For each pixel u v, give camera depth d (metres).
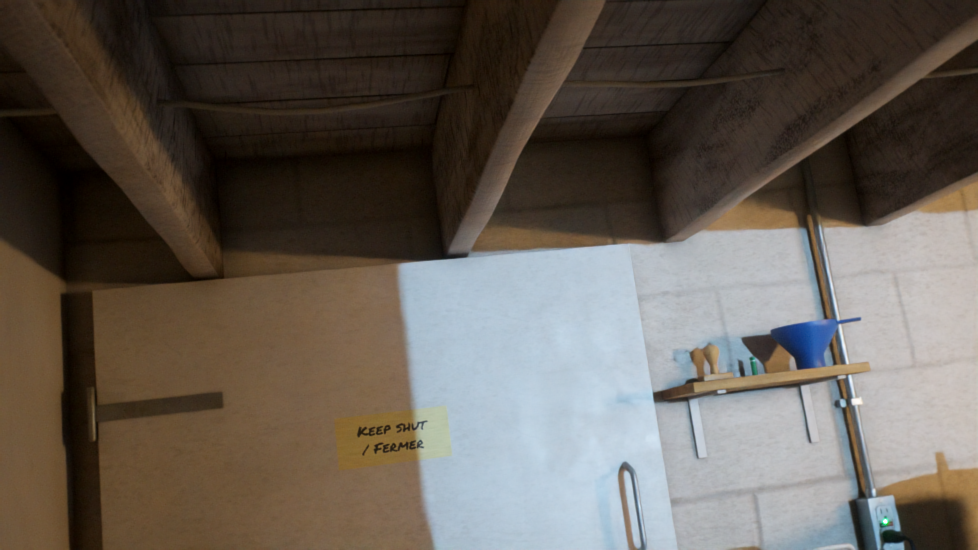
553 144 1.771
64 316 1.533
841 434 1.745
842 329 1.760
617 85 1.194
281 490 1.486
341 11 1.165
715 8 1.292
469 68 1.189
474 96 1.170
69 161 1.548
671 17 1.303
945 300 1.847
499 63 0.993
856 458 1.740
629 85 1.198
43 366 1.400
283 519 1.477
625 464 1.580
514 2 0.890
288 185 1.662
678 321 1.737
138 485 1.450
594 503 1.570
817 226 1.800
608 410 1.610
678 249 1.769
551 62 0.854
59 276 1.526
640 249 1.755
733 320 1.757
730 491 1.683
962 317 1.845
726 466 1.692
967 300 1.855
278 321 1.543
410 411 1.549
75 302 1.554
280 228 1.643
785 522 1.688
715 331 1.746
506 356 1.599
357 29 1.217
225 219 1.629
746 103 1.367
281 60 1.283
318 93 1.406
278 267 1.627
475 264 1.625
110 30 0.870
